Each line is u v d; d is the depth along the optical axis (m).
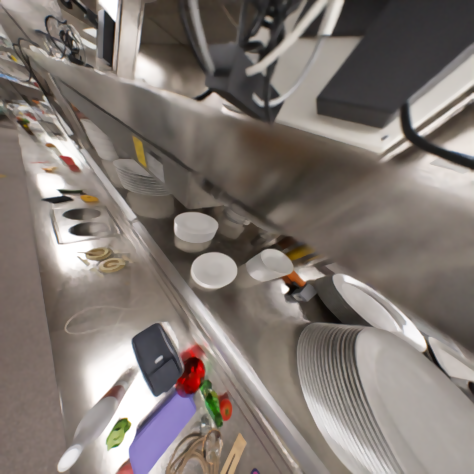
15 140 2.802
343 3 0.135
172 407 0.449
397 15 0.107
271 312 0.360
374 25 0.114
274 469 0.447
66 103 0.630
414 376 0.228
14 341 0.890
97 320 0.585
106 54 0.571
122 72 0.615
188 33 0.116
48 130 1.970
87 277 0.699
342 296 0.380
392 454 0.143
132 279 0.763
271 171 0.052
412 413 0.184
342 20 0.138
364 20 0.130
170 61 1.370
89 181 1.352
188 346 0.617
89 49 3.644
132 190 0.540
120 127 0.233
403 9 0.105
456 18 0.093
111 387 0.447
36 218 0.860
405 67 0.111
